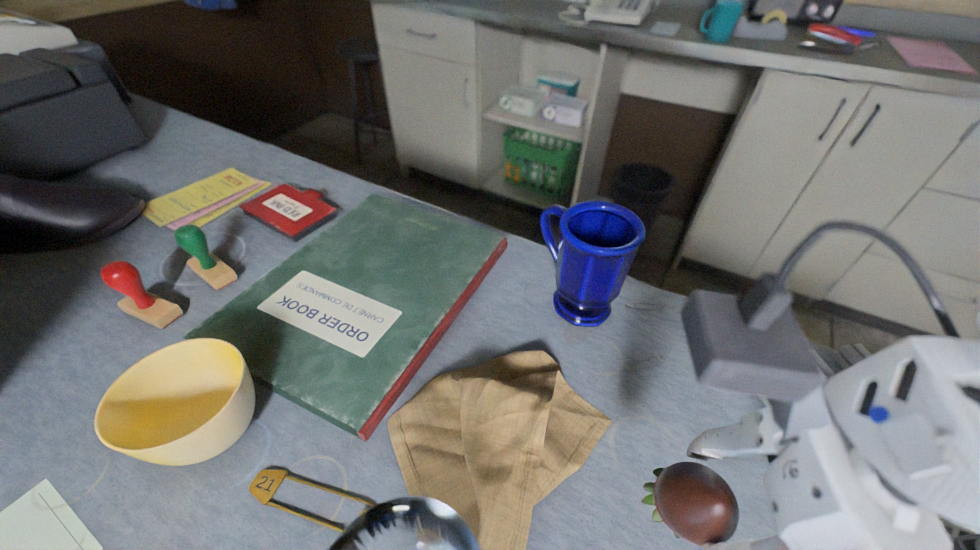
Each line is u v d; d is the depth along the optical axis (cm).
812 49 125.3
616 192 190.1
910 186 128.0
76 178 63.7
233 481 33.3
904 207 132.0
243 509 31.9
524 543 29.4
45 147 59.8
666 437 36.6
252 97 249.9
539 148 191.6
